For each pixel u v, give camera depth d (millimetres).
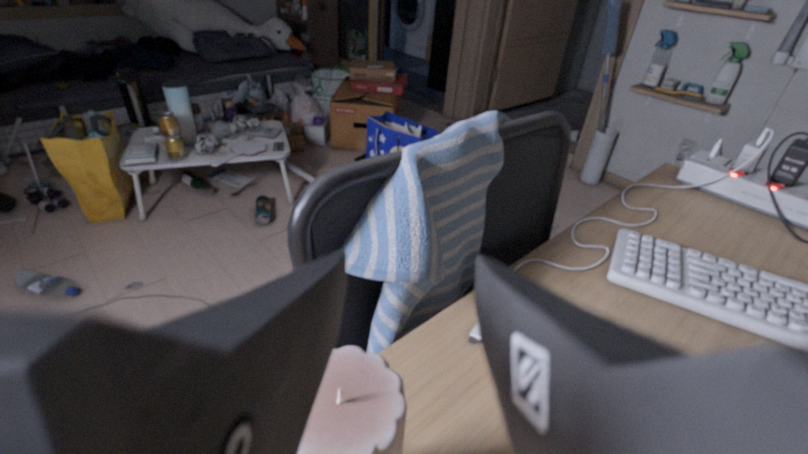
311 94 3194
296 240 375
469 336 441
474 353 423
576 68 3822
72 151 1569
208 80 2649
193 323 58
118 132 1837
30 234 1679
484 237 569
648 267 525
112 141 1691
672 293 495
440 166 433
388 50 4831
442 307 517
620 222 641
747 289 502
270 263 1626
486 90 2893
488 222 561
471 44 2732
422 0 4226
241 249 1685
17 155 2184
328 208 388
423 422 359
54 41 2941
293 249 380
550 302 73
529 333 71
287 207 1962
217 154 1771
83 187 1662
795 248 619
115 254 1612
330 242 405
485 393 386
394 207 400
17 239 1648
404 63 4374
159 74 2635
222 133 1943
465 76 2869
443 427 356
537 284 83
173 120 1619
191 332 55
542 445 67
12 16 2738
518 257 650
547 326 65
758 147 704
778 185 677
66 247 1627
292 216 371
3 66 2330
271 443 65
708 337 461
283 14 3778
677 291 497
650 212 680
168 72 2687
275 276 1567
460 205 481
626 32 2046
